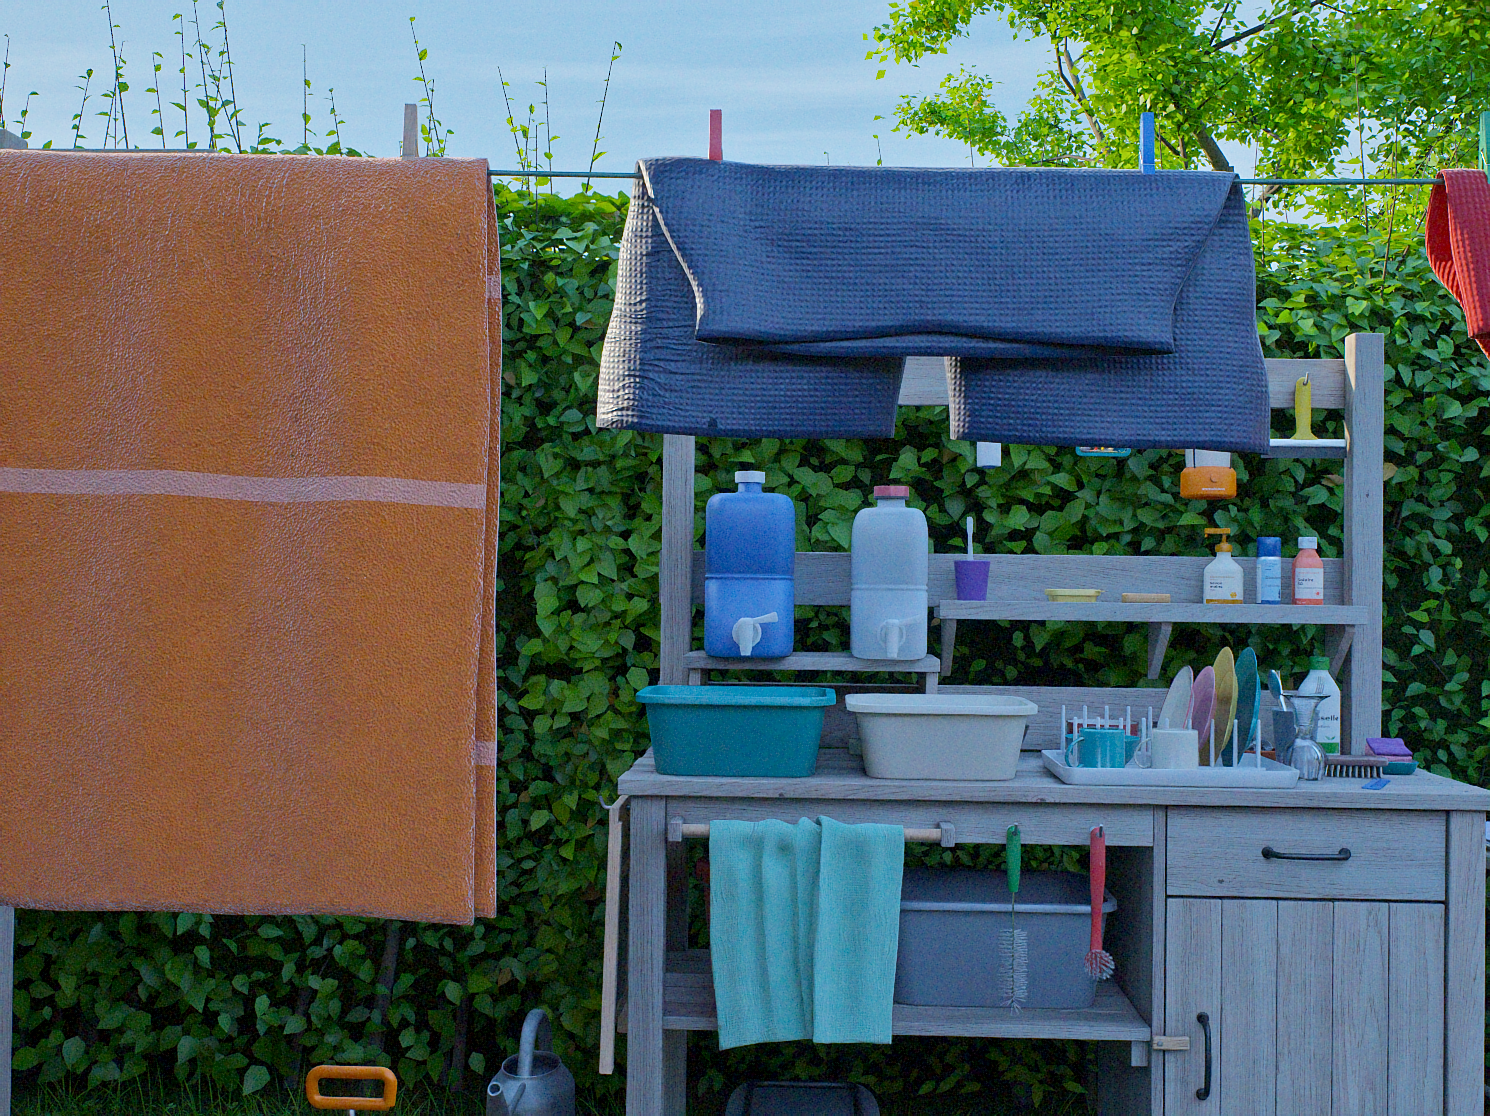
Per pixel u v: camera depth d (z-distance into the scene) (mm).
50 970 3774
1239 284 1397
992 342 1373
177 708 1394
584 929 3692
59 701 1400
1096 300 1359
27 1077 3924
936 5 14843
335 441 1375
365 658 1379
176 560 1390
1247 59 17764
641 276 1419
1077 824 2830
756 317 1371
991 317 1366
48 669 1401
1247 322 1399
